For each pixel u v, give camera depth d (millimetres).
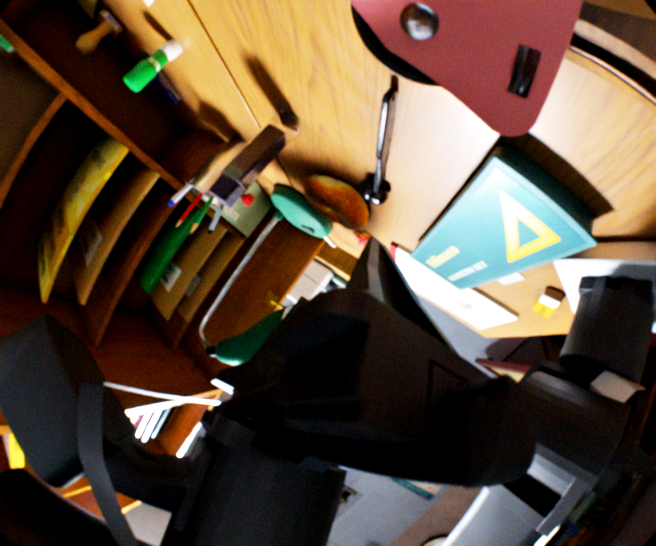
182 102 284
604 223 80
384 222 293
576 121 57
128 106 269
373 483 1391
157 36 143
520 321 261
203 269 512
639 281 65
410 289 91
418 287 415
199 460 51
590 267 95
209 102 247
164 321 529
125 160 309
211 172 291
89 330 307
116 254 336
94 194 196
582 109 51
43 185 204
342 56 109
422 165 162
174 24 121
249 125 257
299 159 274
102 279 330
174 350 510
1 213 148
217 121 292
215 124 306
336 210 272
